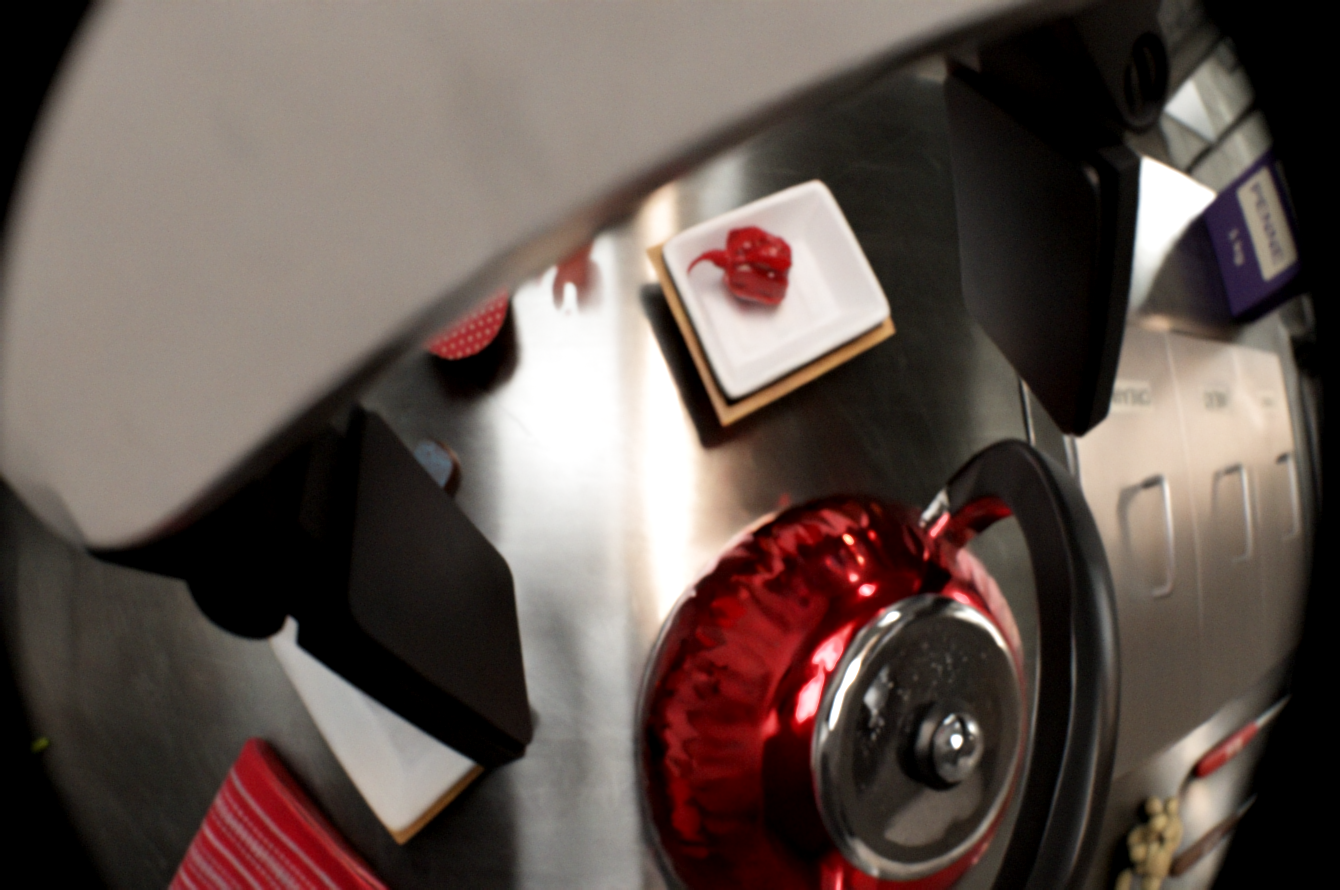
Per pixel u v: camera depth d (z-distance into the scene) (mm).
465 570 85
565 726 323
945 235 414
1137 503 380
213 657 306
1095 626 138
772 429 369
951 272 408
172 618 306
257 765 276
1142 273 441
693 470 360
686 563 348
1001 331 82
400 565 70
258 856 270
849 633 231
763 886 218
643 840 313
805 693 225
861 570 247
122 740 280
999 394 391
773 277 331
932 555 255
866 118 430
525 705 85
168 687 296
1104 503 376
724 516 356
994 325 84
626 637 337
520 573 339
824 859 210
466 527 91
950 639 223
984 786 209
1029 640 356
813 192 353
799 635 236
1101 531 371
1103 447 386
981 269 81
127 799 270
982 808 206
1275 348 467
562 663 331
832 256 358
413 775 283
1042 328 69
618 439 359
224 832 269
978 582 253
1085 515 171
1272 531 398
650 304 379
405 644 64
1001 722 217
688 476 359
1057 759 129
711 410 368
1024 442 209
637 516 351
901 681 217
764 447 366
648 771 265
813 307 361
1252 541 358
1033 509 189
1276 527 400
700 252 346
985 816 205
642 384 368
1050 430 390
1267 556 390
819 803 206
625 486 354
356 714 286
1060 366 68
